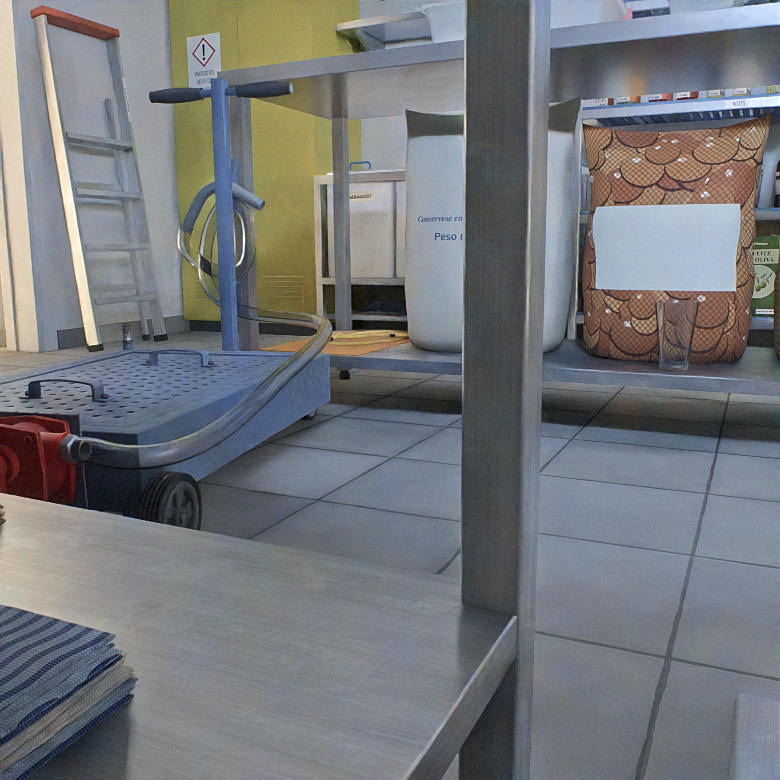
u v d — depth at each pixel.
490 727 0.494
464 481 0.473
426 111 2.292
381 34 3.683
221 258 1.836
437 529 1.181
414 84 1.910
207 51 3.744
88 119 3.441
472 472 0.470
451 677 0.405
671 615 0.895
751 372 1.620
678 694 0.736
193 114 3.839
